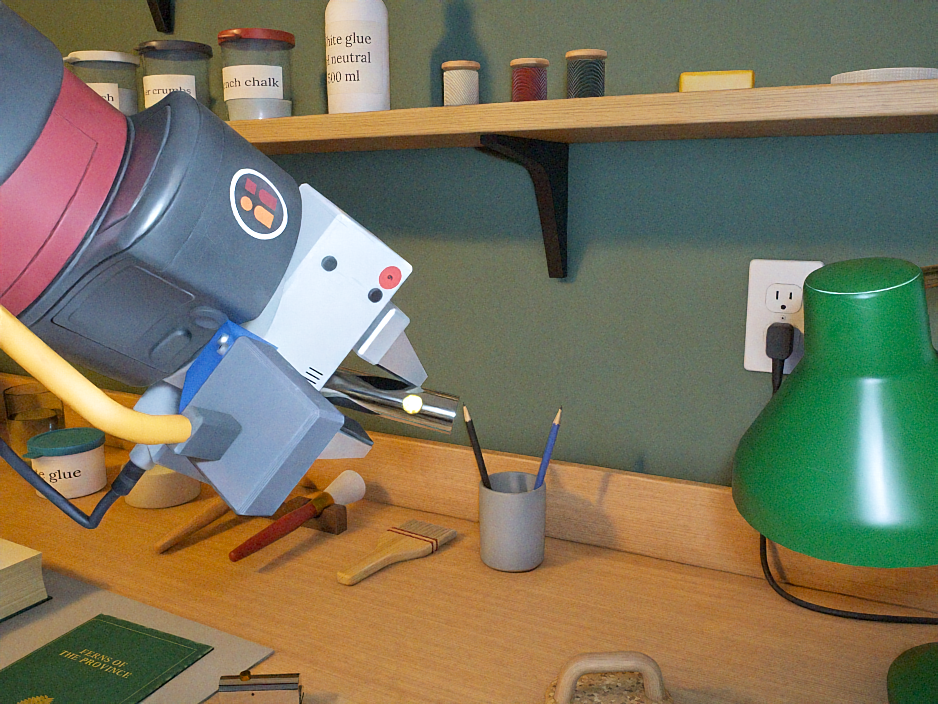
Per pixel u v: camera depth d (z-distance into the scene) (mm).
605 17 843
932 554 353
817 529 373
